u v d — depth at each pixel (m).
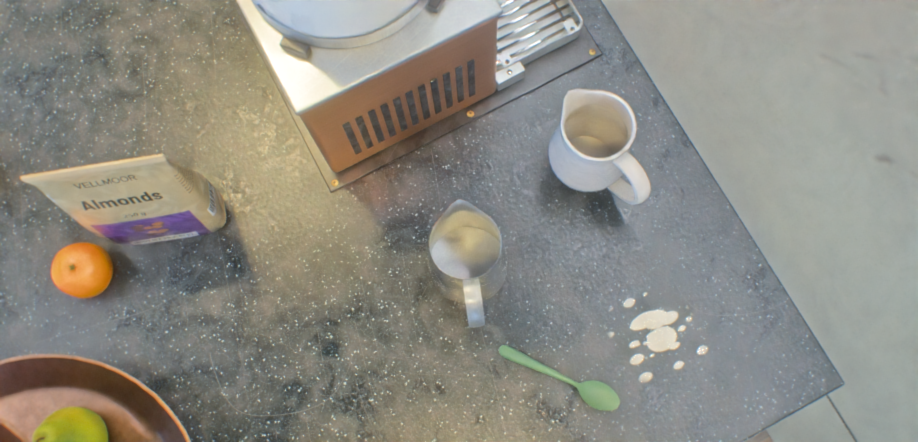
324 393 0.911
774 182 1.880
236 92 0.998
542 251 0.941
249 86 0.999
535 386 0.906
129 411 0.868
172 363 0.923
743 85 1.937
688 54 1.959
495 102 0.981
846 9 1.975
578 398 0.902
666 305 0.923
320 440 0.899
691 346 0.911
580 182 0.894
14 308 0.943
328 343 0.924
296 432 0.902
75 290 0.907
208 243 0.955
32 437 0.783
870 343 1.790
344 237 0.952
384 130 0.914
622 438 0.891
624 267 0.934
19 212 0.970
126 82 1.005
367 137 0.902
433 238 0.885
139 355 0.927
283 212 0.961
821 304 1.812
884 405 1.759
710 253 0.935
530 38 0.993
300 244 0.951
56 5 1.032
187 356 0.925
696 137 1.910
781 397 0.896
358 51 0.783
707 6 1.987
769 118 1.916
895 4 1.974
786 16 1.975
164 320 0.935
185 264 0.950
